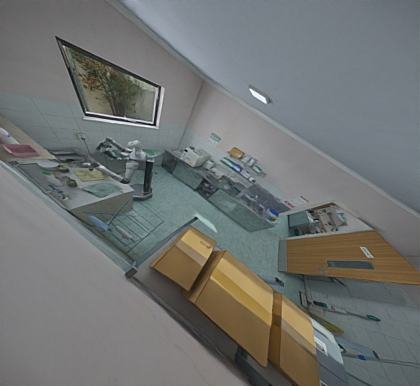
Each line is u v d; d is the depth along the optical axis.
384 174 0.917
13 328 0.074
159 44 1.296
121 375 0.099
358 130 0.527
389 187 1.251
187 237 0.627
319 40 0.261
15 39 0.814
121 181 1.197
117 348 0.121
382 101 0.310
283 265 2.675
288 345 0.500
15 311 0.083
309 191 2.241
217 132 2.447
